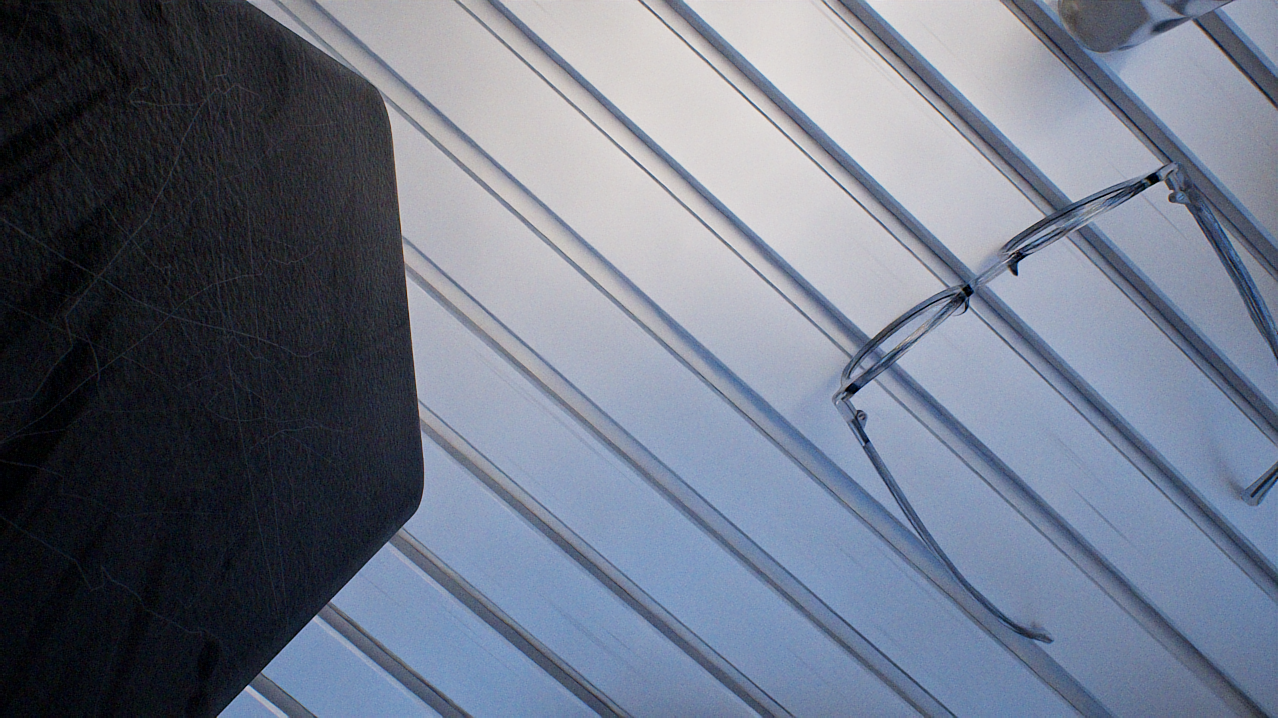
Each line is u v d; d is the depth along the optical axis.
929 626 0.292
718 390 0.286
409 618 0.292
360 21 0.264
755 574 0.290
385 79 0.278
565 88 0.278
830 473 0.296
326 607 0.302
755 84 0.278
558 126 0.268
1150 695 0.295
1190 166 0.273
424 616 0.292
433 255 0.274
